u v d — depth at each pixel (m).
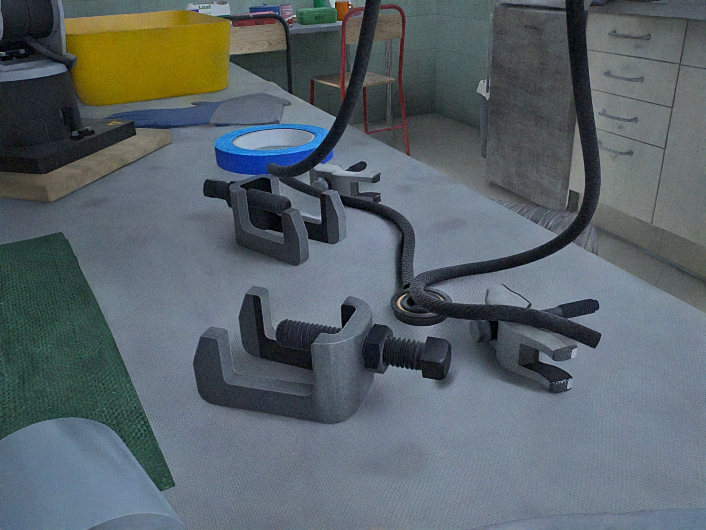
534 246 0.435
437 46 4.473
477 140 3.979
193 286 0.402
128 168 0.636
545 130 2.700
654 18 2.139
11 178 0.565
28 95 0.589
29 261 0.406
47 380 0.312
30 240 0.450
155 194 0.562
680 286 2.220
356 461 0.259
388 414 0.284
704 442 0.261
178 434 0.278
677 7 2.006
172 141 0.723
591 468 0.250
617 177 2.437
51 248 0.431
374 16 0.325
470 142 3.945
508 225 0.470
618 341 0.329
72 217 0.519
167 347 0.340
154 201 0.546
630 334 0.334
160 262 0.436
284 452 0.265
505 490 0.242
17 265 0.397
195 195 0.556
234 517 0.236
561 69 2.536
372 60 4.339
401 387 0.301
